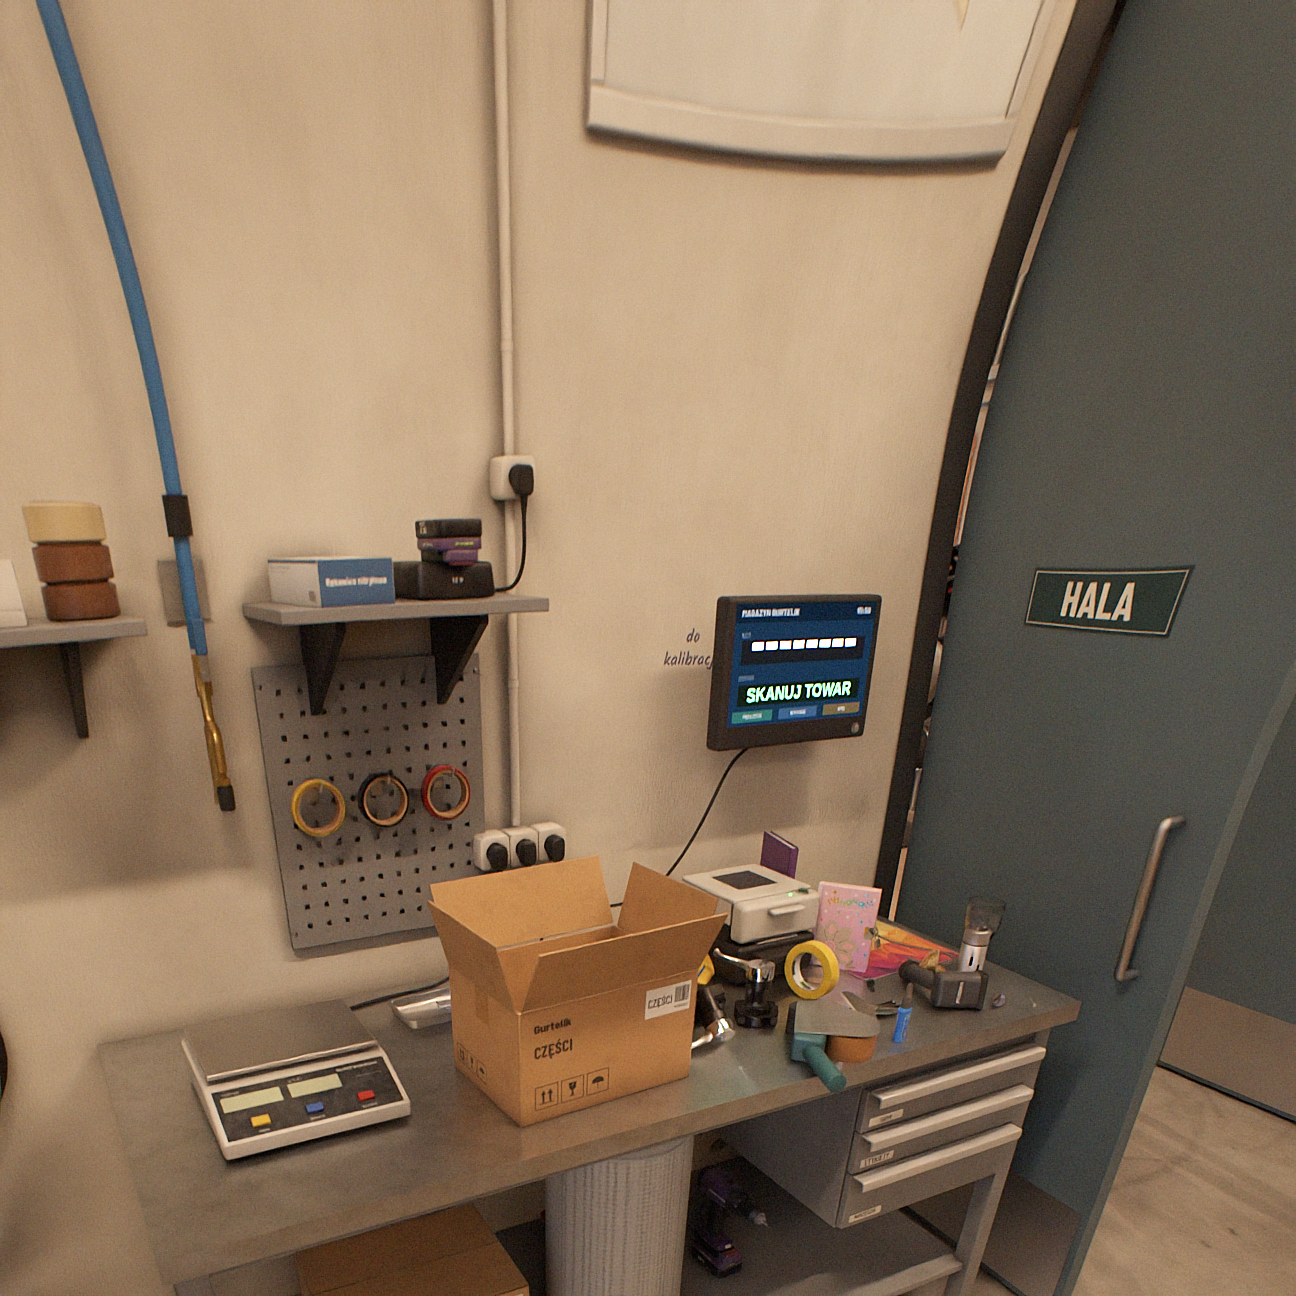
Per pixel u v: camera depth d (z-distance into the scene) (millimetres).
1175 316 1732
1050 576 1962
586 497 1749
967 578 2145
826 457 1913
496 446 1640
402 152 1424
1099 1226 2786
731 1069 1714
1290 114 1650
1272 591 1641
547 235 1534
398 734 1790
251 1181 1433
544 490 1711
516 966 1700
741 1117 1651
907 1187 2031
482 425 1614
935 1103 1933
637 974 1506
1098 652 1912
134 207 1331
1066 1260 2356
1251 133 1680
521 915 1686
